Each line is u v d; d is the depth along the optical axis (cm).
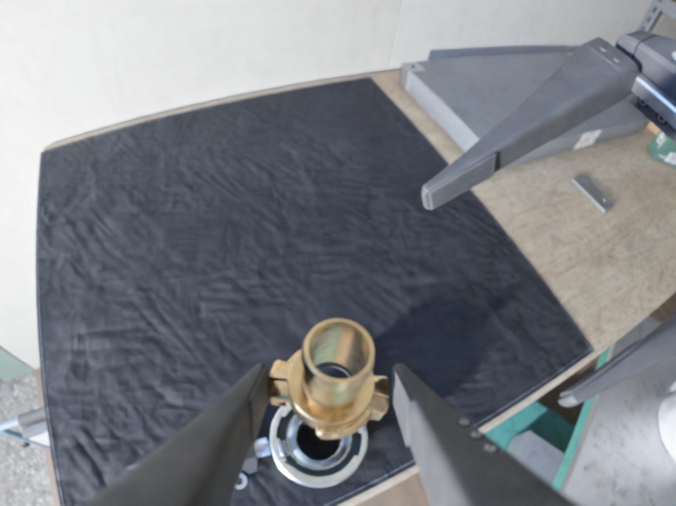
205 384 42.0
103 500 6.4
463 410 43.1
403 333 48.0
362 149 66.9
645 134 85.3
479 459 8.3
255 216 56.2
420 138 70.5
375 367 45.2
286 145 65.6
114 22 52.5
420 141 69.9
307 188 60.3
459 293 52.1
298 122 69.6
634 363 11.2
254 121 68.7
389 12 72.9
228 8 59.5
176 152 62.4
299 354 15.2
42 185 55.9
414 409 11.7
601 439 54.0
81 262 48.9
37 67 51.4
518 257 56.8
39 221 51.9
